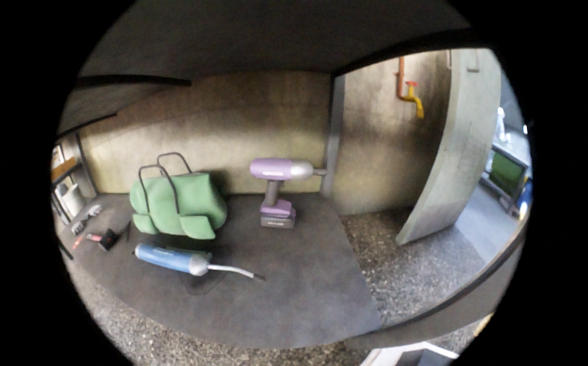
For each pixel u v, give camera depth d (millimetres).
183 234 423
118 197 557
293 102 528
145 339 149
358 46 158
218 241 430
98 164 487
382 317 338
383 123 587
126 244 317
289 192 745
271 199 463
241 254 397
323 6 75
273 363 228
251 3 69
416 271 475
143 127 476
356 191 780
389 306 370
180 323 180
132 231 380
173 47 112
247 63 283
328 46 181
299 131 592
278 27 125
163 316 177
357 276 333
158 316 170
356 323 219
